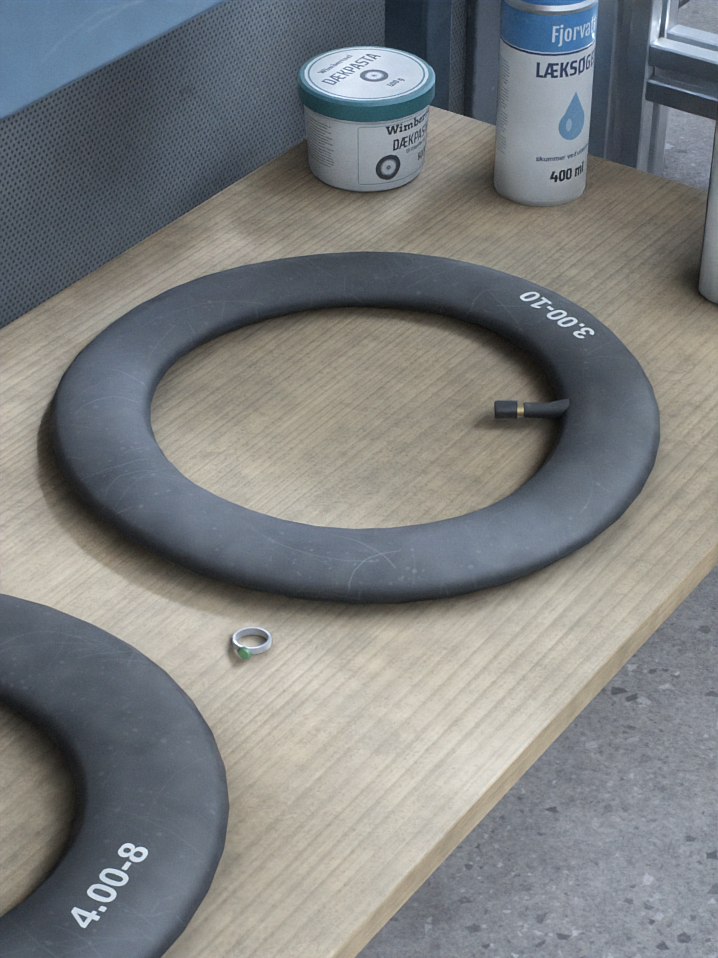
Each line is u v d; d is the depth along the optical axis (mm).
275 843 1001
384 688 1091
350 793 1029
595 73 1724
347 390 1318
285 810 1019
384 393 1315
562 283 1425
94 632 1095
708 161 2002
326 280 1387
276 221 1494
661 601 1151
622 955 1205
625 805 1303
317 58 1539
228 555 1150
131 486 1197
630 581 1163
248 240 1472
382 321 1385
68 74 507
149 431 1255
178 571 1170
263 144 1639
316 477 1243
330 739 1060
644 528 1203
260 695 1087
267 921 961
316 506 1219
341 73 1518
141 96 1491
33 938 920
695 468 1251
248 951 947
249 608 1144
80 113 1442
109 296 1410
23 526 1203
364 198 1522
